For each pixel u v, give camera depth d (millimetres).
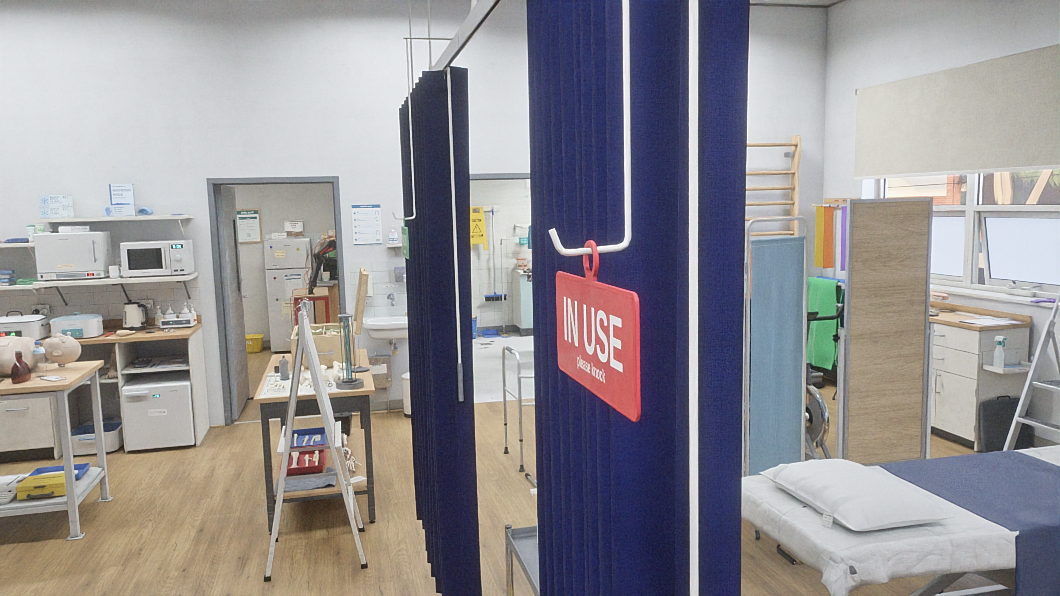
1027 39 5506
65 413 4450
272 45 6544
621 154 807
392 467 5598
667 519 873
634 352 513
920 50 6493
